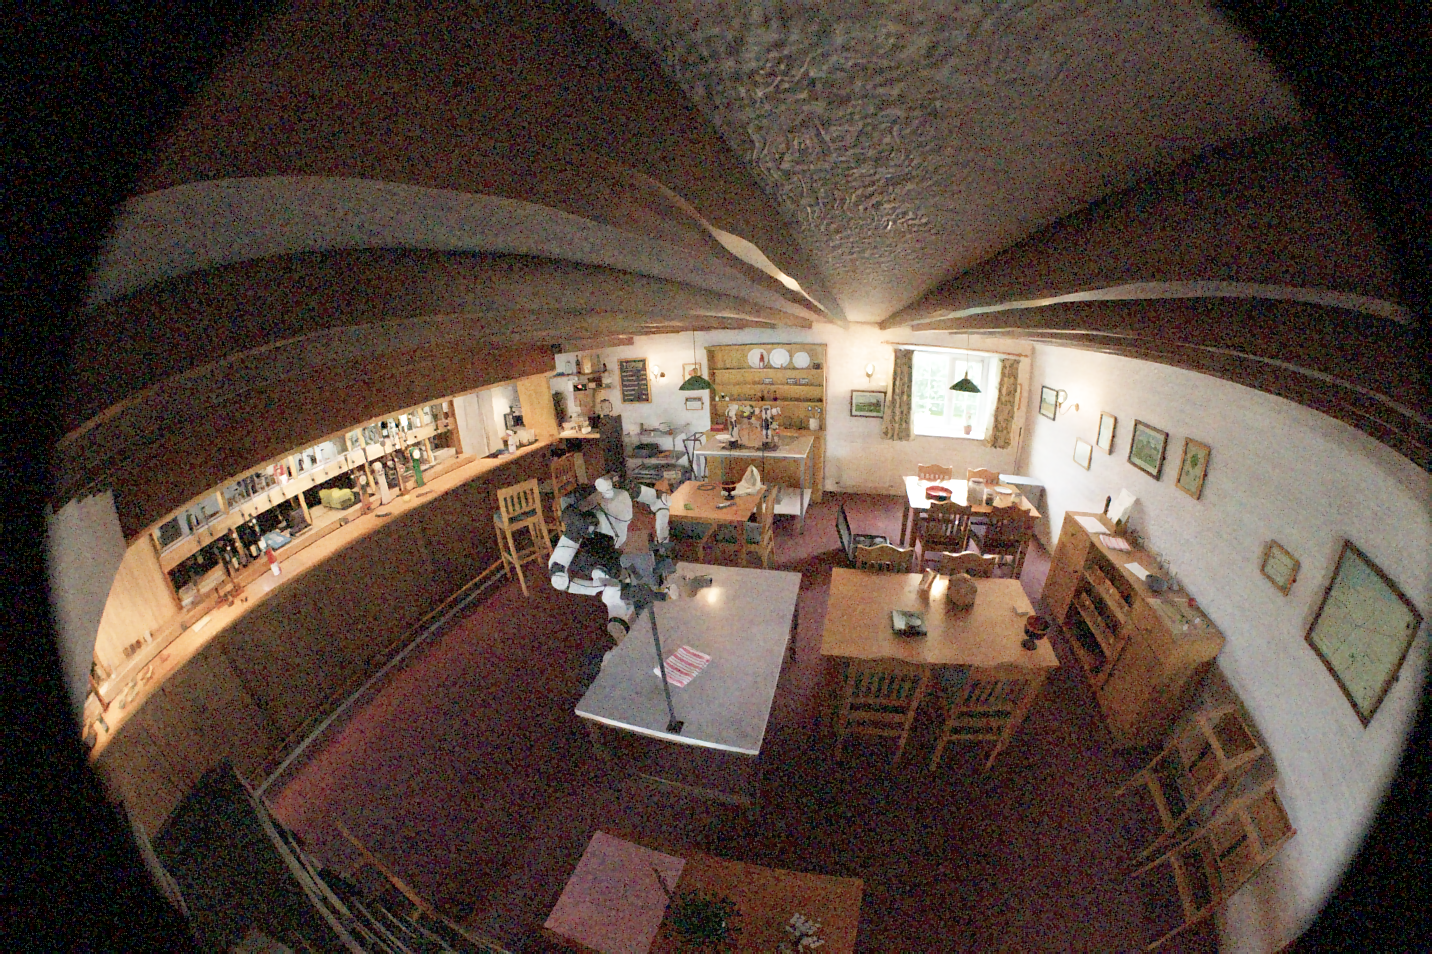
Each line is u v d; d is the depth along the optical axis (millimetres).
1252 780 704
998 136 219
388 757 1827
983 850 1429
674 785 1776
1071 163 220
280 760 1412
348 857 1089
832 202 470
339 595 2236
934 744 2106
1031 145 216
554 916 960
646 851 1277
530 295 646
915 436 5290
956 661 1768
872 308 2547
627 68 135
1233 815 670
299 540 2650
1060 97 132
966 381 3230
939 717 2287
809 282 907
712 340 5435
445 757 1947
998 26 88
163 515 714
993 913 1103
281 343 262
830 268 1023
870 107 217
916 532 3562
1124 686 1783
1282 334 234
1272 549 979
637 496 2287
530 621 3310
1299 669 642
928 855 1479
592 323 1539
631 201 198
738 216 343
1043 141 202
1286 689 697
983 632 1930
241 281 171
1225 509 1398
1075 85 112
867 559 2652
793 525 4916
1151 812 1228
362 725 1997
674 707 1664
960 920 1121
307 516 2917
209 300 137
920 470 4197
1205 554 1565
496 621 3285
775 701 2542
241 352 200
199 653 967
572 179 152
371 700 2231
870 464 5520
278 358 449
